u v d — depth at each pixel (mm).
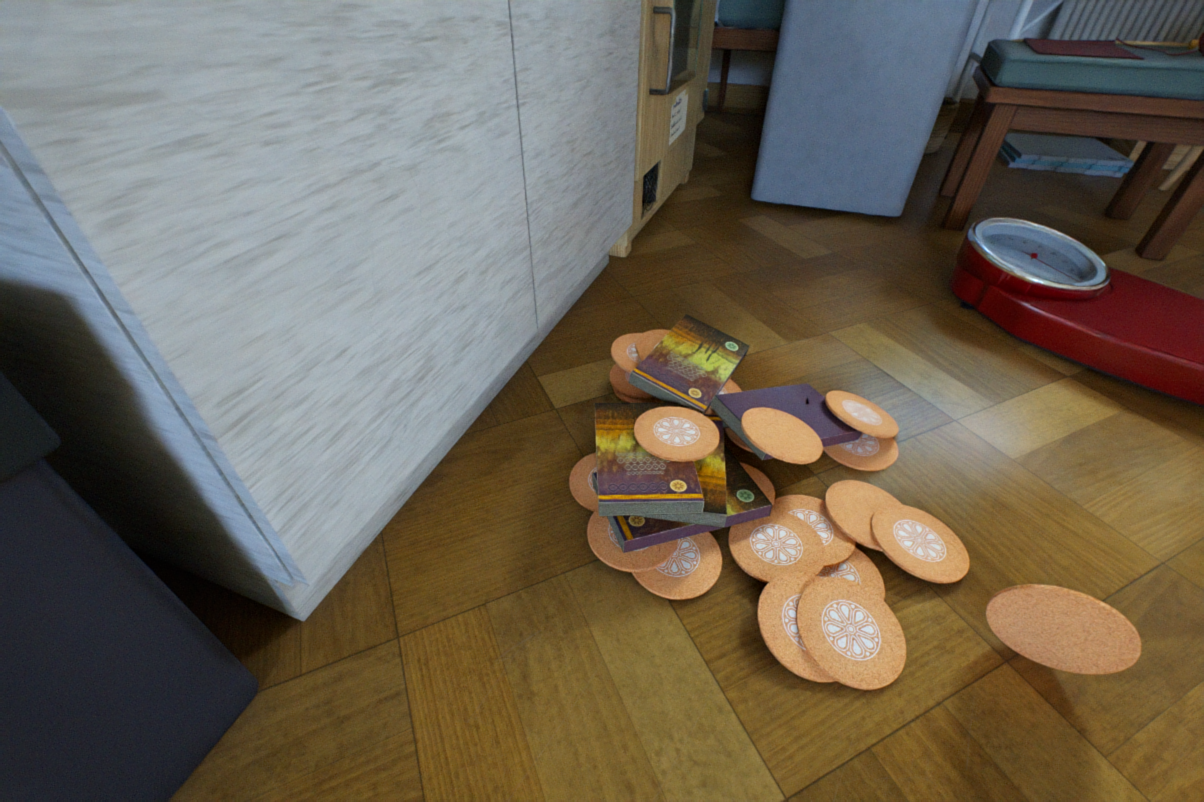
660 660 481
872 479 652
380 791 404
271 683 464
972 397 777
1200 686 465
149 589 345
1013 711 449
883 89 1154
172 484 399
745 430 621
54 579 294
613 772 414
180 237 283
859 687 458
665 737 433
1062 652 460
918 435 713
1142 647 492
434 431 556
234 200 305
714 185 1523
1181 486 645
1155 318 833
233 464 344
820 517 597
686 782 409
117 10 237
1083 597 422
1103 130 1069
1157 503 624
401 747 427
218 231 301
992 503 623
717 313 962
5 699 285
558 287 777
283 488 386
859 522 585
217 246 302
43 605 292
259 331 339
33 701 298
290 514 398
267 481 372
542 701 454
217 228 300
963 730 438
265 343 345
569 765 417
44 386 371
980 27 1737
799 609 499
